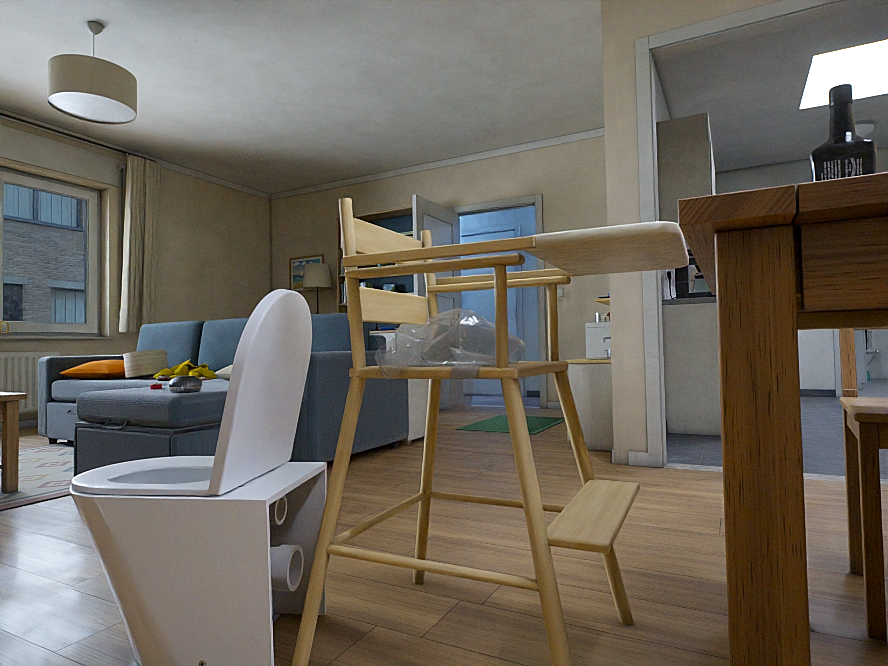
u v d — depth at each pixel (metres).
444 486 2.420
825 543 1.653
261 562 0.990
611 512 0.964
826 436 3.497
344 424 1.032
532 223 6.606
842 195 0.480
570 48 3.729
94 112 3.418
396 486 2.436
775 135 5.375
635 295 2.786
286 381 1.198
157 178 5.512
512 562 1.554
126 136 5.094
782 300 0.542
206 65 3.860
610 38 2.870
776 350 0.544
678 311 3.724
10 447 2.432
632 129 2.809
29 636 1.195
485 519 1.946
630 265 1.082
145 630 1.029
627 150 2.818
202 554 1.004
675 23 2.722
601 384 3.170
